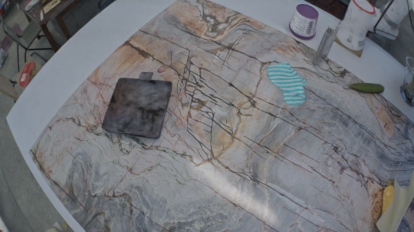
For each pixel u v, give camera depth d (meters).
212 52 0.880
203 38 0.914
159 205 0.643
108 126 0.743
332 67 0.844
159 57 0.877
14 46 2.418
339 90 0.797
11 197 1.449
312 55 0.870
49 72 0.885
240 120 0.754
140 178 0.679
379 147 0.691
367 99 0.778
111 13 1.030
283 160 0.693
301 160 0.690
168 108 0.780
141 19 0.988
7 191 1.470
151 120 0.749
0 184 1.490
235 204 0.641
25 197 1.473
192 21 0.962
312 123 0.742
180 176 0.681
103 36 0.955
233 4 1.013
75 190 0.657
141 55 0.887
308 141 0.716
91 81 0.843
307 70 0.837
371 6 0.720
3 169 1.573
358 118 0.745
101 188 0.663
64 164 0.696
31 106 0.809
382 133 0.714
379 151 0.684
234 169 0.686
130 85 0.812
